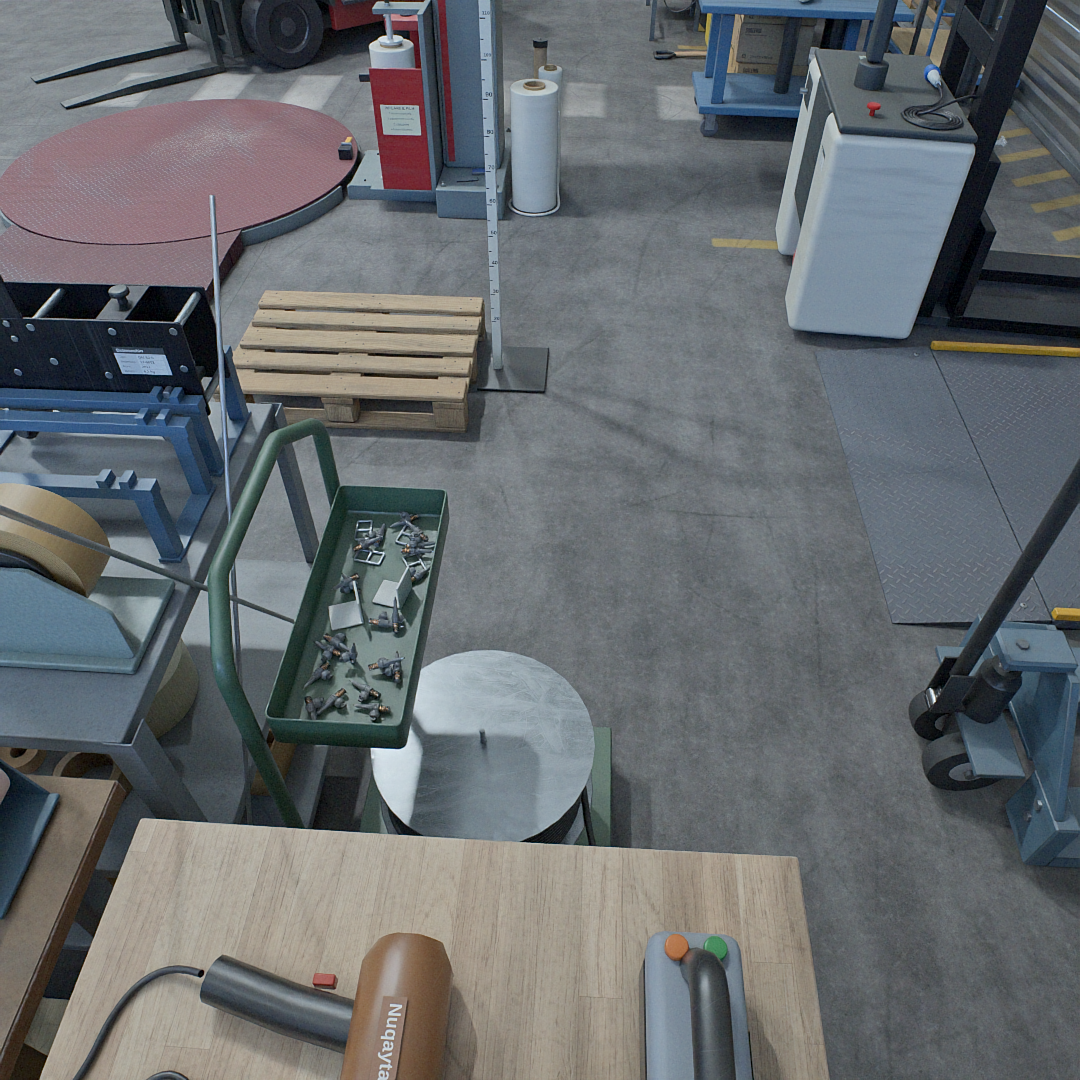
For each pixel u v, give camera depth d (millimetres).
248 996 718
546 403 2827
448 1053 726
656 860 847
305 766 1735
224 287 3322
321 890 822
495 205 2513
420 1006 684
